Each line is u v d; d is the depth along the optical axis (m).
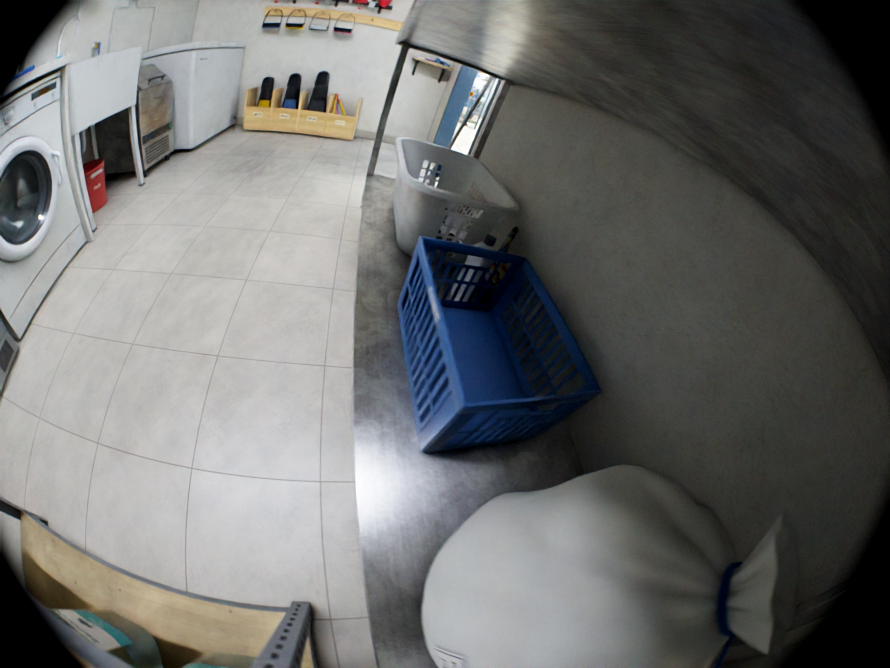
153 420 0.488
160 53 0.722
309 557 0.460
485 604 0.212
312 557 0.462
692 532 0.170
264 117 1.842
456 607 0.236
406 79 2.047
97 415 0.397
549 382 0.614
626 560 0.166
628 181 0.567
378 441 0.511
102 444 0.367
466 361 0.705
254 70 1.628
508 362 0.750
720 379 0.353
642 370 0.527
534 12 0.196
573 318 0.749
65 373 0.380
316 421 0.680
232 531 0.428
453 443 0.549
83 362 0.439
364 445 0.497
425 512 0.448
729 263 0.344
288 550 0.453
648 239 0.525
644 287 0.538
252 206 1.178
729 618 0.066
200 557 0.353
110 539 0.243
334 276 1.045
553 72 0.476
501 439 0.565
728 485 0.286
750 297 0.305
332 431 0.678
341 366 0.812
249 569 0.389
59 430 0.289
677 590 0.122
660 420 0.464
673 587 0.127
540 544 0.227
